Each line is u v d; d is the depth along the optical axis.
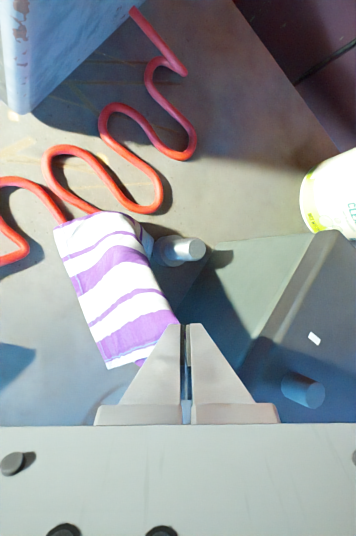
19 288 0.286
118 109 0.310
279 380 0.206
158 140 0.325
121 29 0.315
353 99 0.509
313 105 0.558
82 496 0.079
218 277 0.312
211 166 0.359
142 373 0.138
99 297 0.270
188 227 0.350
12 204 0.281
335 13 0.433
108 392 0.320
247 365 0.212
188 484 0.081
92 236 0.288
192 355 0.149
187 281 0.351
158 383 0.132
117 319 0.241
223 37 0.360
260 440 0.092
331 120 0.561
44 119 0.290
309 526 0.072
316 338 0.218
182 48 0.341
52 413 0.299
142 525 0.073
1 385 0.282
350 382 0.233
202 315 0.293
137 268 0.226
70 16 0.199
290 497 0.078
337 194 0.356
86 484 0.082
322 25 0.453
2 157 0.277
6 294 0.282
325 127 0.578
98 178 0.310
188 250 0.277
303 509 0.076
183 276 0.349
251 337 0.226
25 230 0.286
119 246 0.249
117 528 0.073
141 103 0.325
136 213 0.326
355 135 0.556
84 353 0.310
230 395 0.125
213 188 0.361
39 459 0.088
